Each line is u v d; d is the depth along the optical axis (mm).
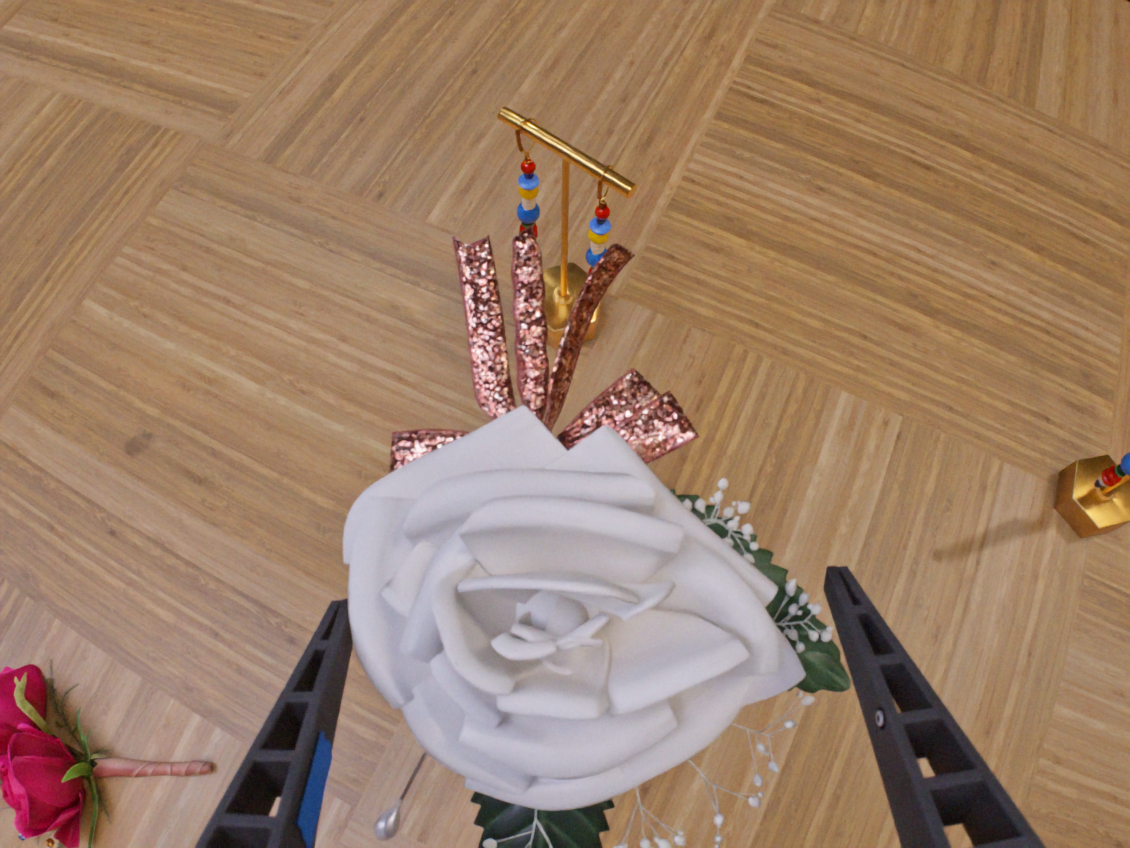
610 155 440
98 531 348
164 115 453
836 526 357
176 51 477
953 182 440
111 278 404
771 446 372
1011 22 507
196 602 337
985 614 341
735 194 431
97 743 310
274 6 493
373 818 304
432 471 149
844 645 134
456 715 140
